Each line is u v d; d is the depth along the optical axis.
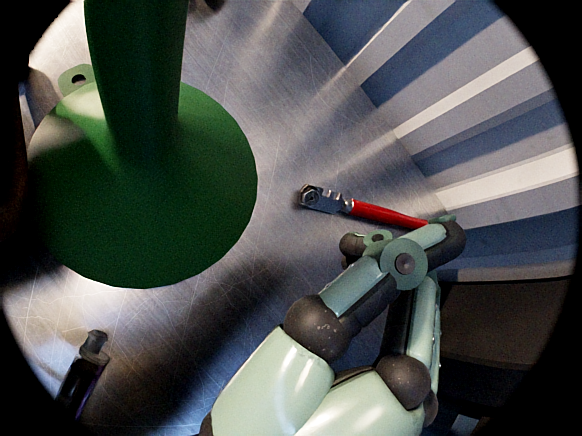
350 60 0.242
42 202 0.099
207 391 0.129
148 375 0.119
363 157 0.214
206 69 0.171
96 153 0.089
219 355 0.136
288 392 0.055
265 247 0.161
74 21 0.138
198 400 0.126
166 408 0.119
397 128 0.257
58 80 0.126
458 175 0.240
